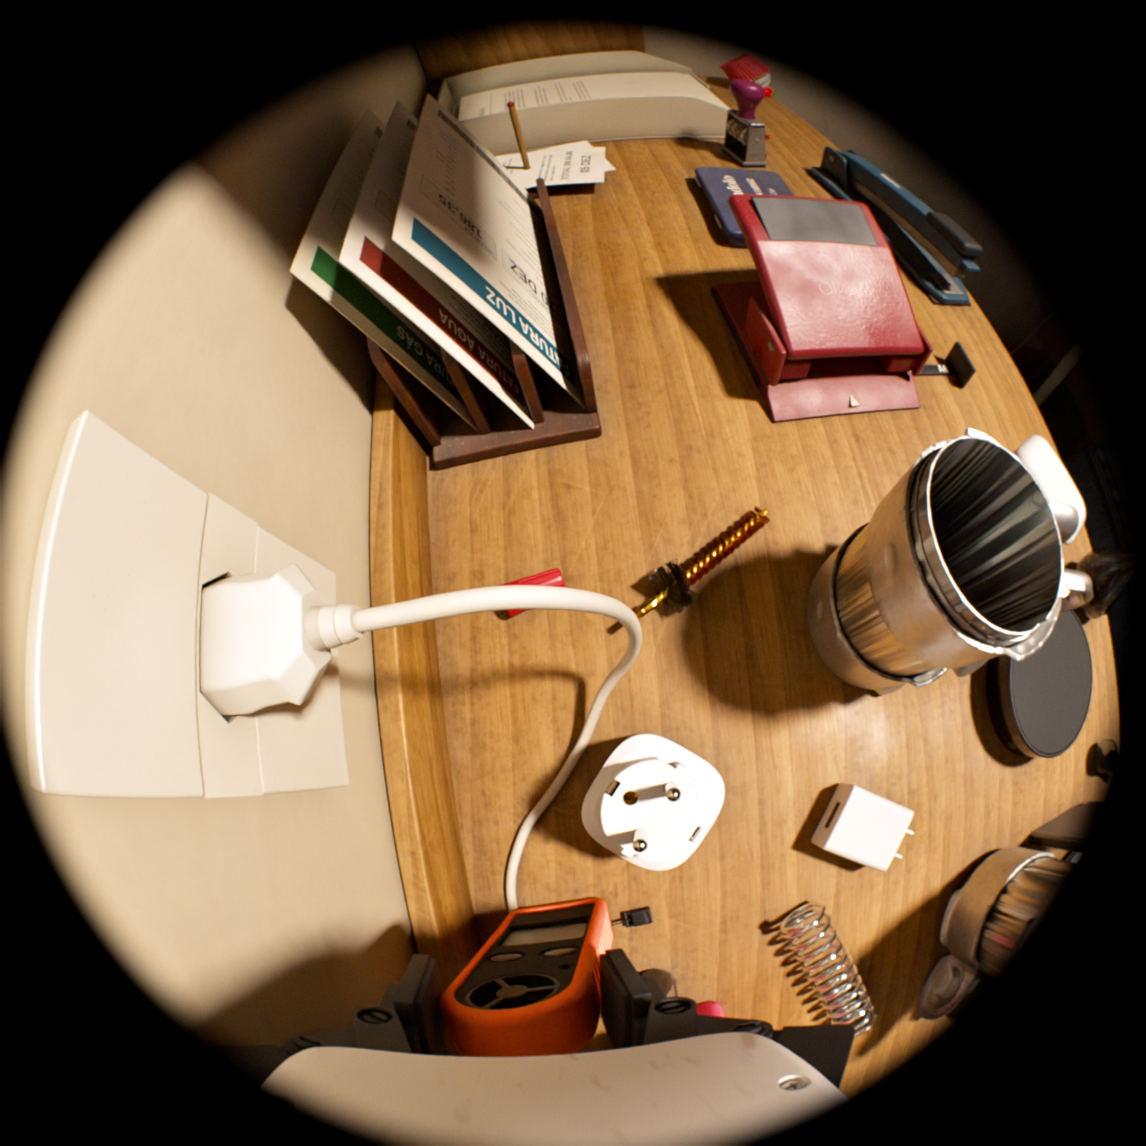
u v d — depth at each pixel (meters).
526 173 0.342
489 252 0.217
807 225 0.211
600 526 0.267
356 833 0.170
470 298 0.187
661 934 0.212
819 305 0.223
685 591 0.236
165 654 0.089
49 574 0.057
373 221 0.165
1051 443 0.239
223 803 0.107
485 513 0.277
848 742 0.223
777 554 0.251
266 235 0.142
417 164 0.172
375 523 0.228
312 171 0.170
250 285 0.137
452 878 0.212
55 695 0.055
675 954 0.208
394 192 0.183
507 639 0.259
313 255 0.157
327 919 0.133
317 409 0.192
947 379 0.262
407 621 0.106
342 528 0.207
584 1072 0.063
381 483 0.233
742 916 0.209
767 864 0.214
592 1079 0.060
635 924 0.211
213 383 0.123
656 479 0.269
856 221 0.207
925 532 0.124
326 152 0.181
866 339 0.225
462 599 0.104
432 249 0.169
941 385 0.261
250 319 0.140
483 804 0.240
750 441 0.268
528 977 0.141
